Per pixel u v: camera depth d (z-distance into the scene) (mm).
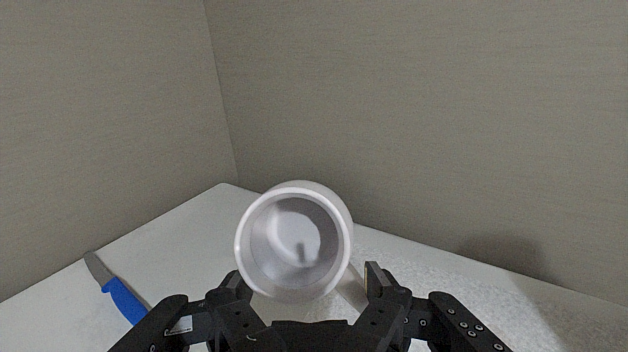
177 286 352
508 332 276
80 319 315
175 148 582
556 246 408
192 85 587
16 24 356
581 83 322
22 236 402
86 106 436
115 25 448
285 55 519
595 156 342
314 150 577
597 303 303
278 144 626
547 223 402
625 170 333
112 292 333
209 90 626
